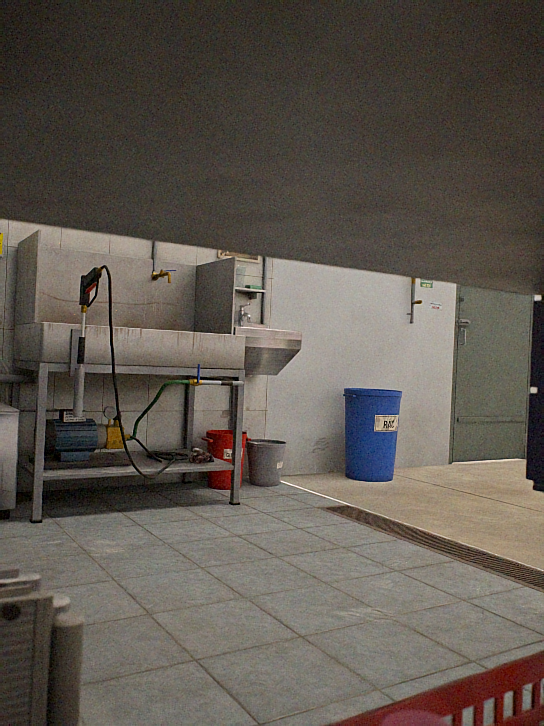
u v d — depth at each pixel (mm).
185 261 3638
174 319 3592
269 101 305
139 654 1538
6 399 3132
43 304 3226
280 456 3654
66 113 332
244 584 2047
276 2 220
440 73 268
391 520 2979
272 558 2328
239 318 3761
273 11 226
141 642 1602
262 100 304
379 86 283
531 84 274
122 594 1915
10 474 2678
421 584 2122
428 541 2652
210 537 2562
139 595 1913
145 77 285
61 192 499
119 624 1702
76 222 613
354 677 1473
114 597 1889
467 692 773
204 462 3201
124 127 349
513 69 262
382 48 249
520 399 5181
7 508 2675
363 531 2760
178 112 324
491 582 2174
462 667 1546
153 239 685
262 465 3619
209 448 3526
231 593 1963
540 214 500
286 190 464
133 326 3470
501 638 1723
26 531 2530
